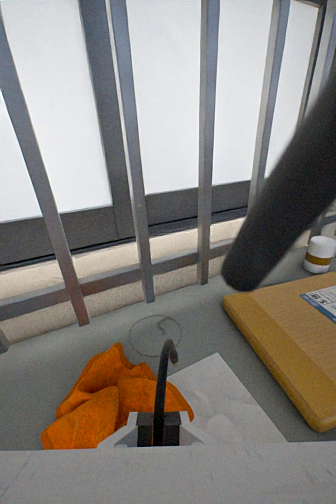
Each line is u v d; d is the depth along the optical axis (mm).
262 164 339
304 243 597
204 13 230
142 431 116
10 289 306
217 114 412
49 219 237
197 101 386
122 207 354
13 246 307
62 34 251
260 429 217
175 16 322
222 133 432
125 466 77
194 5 327
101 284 316
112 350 275
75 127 292
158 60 335
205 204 322
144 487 69
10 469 74
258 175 345
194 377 268
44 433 213
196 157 428
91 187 331
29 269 306
